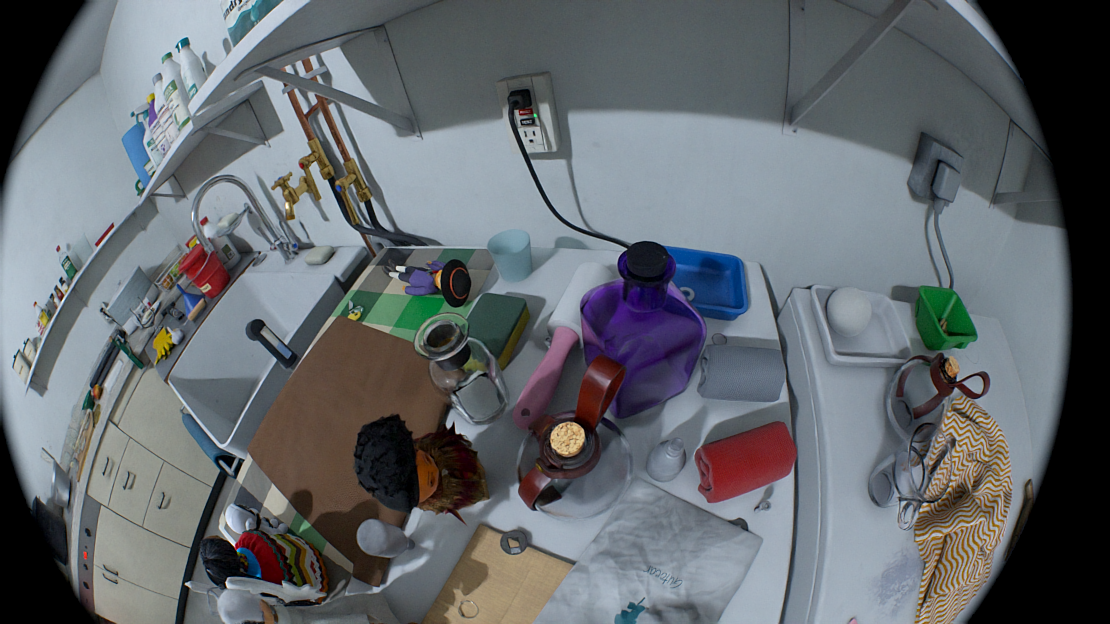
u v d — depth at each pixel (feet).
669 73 1.141
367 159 1.916
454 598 0.718
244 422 1.549
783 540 0.639
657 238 1.833
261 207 2.316
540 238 2.082
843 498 0.639
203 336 2.447
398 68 1.393
